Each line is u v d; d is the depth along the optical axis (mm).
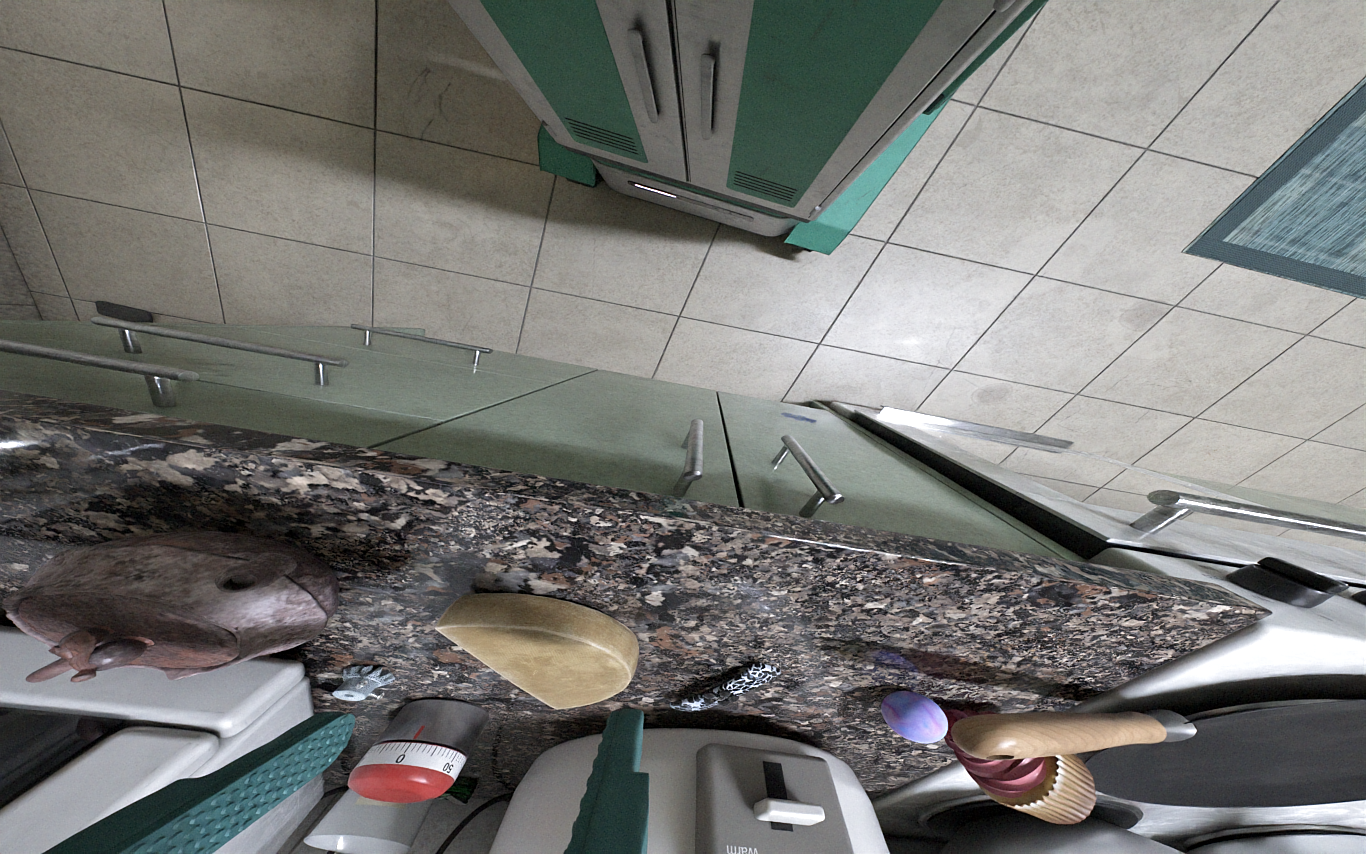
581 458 324
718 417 594
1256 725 258
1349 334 918
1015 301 897
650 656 259
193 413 269
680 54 316
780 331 948
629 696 289
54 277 923
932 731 242
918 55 258
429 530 200
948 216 810
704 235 841
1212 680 251
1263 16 648
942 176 774
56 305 959
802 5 243
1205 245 823
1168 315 905
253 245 874
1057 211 801
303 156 783
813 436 590
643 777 113
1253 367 966
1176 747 279
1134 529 352
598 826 95
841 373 1002
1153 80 692
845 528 219
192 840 100
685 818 228
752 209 649
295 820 336
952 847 355
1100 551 330
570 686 231
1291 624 234
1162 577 237
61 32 694
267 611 175
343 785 408
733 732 284
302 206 831
